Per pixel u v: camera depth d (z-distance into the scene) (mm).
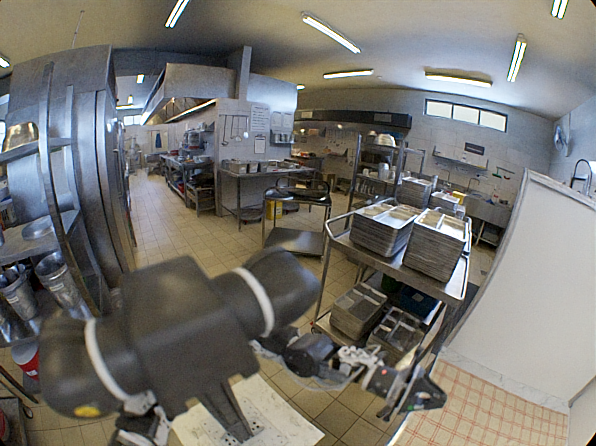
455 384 416
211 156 4099
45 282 470
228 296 216
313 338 390
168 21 1382
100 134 778
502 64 1255
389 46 2119
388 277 1695
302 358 330
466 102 2995
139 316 135
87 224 862
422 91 3644
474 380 403
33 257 570
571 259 217
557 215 258
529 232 339
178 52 2497
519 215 351
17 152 236
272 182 4064
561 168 1420
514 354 351
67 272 600
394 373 263
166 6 1144
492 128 2784
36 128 347
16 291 320
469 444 195
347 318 1250
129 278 174
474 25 913
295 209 4036
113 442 91
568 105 823
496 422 214
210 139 4004
